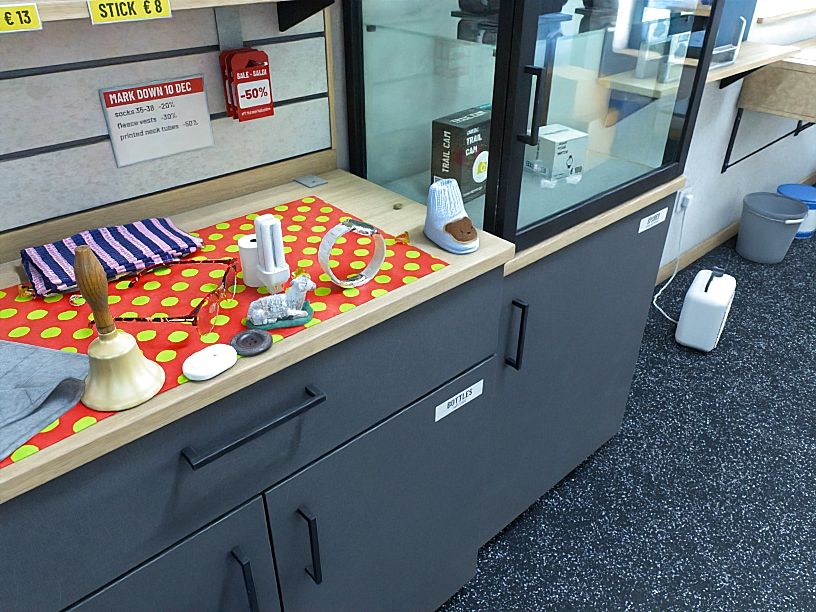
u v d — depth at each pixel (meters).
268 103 1.009
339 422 0.851
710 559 1.486
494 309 1.002
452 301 0.917
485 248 0.940
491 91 1.419
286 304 0.749
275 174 1.135
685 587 1.424
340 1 1.108
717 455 1.771
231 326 0.757
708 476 1.705
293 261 0.897
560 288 1.205
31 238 0.902
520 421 1.315
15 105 0.826
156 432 0.656
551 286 1.179
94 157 0.917
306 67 1.093
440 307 0.903
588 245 1.213
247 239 0.824
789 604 1.391
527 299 1.138
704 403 1.958
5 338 0.733
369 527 1.006
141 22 0.889
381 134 1.252
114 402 0.626
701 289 2.107
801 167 3.316
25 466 0.567
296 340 0.736
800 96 2.263
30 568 0.618
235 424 0.726
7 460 0.572
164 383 0.665
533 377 1.276
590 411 1.557
